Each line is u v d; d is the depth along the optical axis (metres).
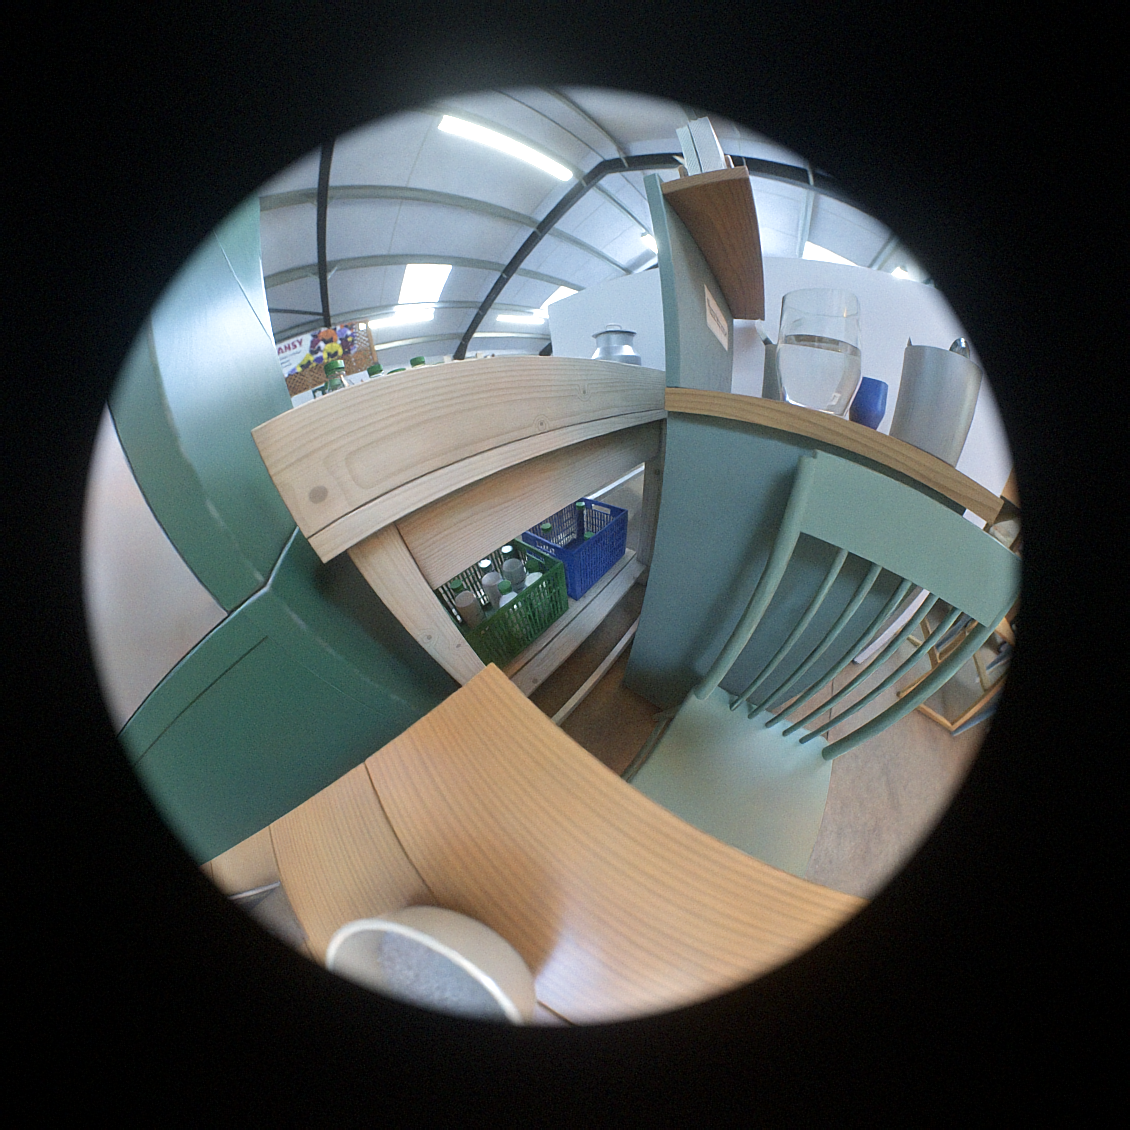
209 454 0.060
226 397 0.076
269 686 0.114
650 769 0.270
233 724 0.076
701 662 0.448
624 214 1.747
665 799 0.226
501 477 0.357
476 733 0.131
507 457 0.310
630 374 0.430
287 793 0.114
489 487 0.348
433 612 0.338
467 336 5.037
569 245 2.689
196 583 0.058
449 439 0.241
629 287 0.533
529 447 0.330
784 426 0.160
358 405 0.156
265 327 0.163
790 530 0.178
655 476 0.830
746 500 0.244
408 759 0.113
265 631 0.110
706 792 0.216
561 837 0.076
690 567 0.364
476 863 0.062
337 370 0.278
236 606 0.088
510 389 0.266
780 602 0.260
